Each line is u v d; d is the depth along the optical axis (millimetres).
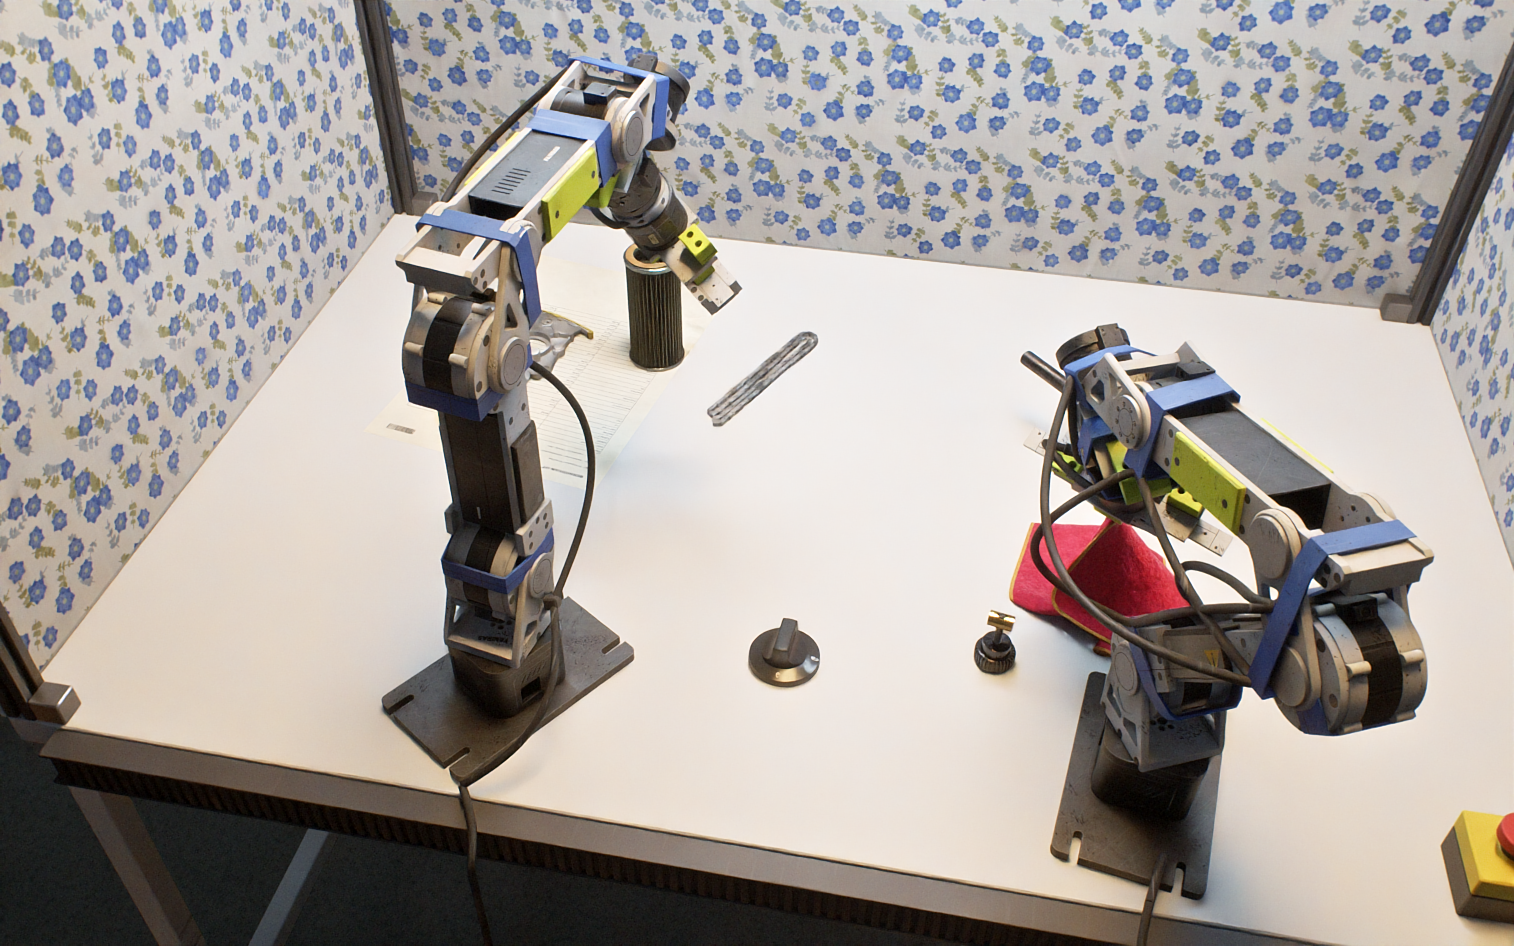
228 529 1398
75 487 1263
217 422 1497
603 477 1465
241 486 1450
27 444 1188
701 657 1269
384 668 1256
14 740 2229
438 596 1327
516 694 1188
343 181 1722
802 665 1247
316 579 1344
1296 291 1731
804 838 1119
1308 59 1532
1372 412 1561
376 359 1628
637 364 1613
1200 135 1617
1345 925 1061
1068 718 1217
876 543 1389
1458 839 1082
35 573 1222
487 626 1181
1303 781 1166
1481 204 1576
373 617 1305
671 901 2010
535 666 1189
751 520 1414
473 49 1727
